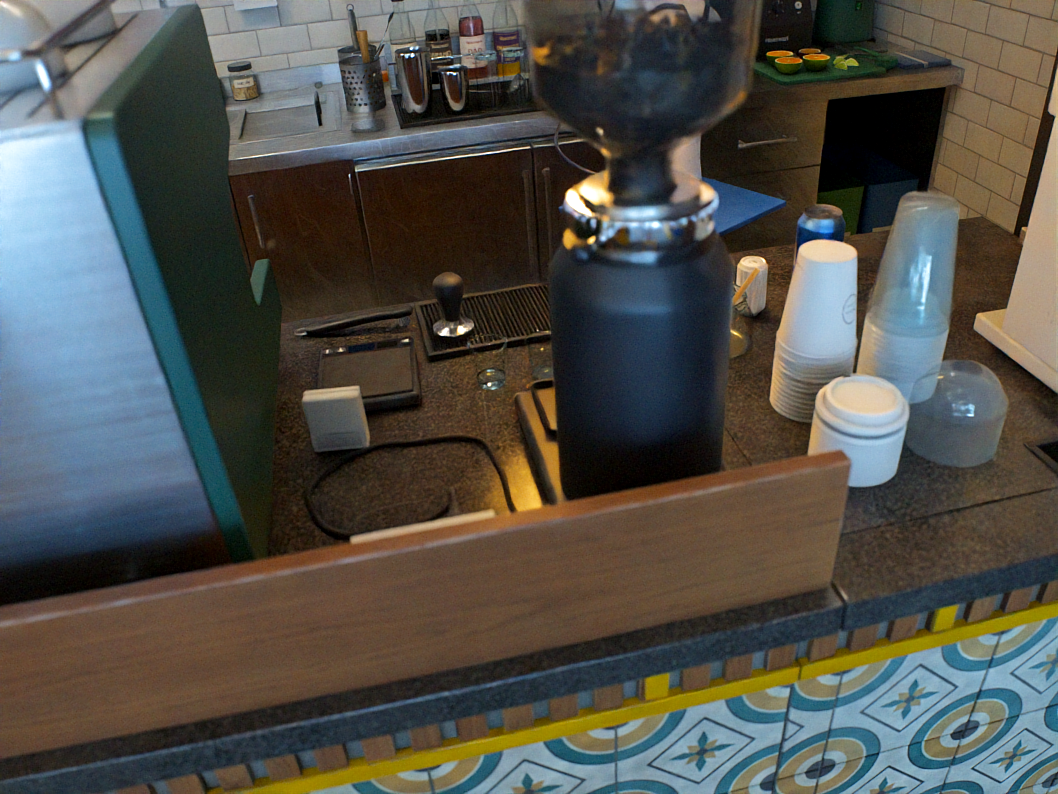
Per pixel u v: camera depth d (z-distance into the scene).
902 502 0.880
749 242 2.519
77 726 0.687
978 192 2.378
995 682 1.021
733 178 2.397
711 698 0.896
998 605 0.939
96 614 0.629
